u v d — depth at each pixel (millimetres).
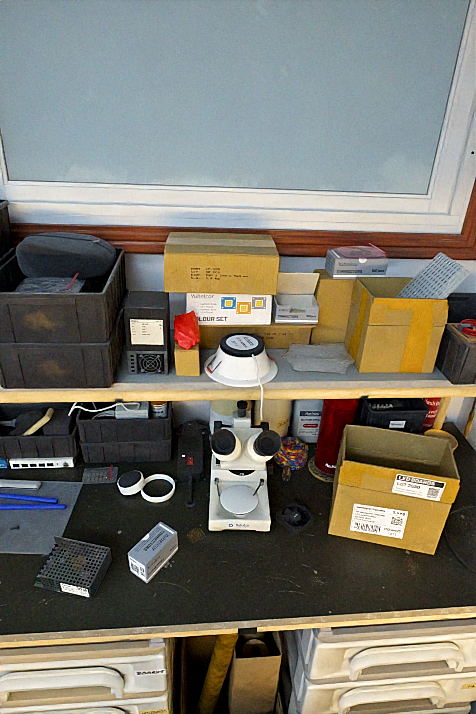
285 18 865
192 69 891
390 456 966
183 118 930
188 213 995
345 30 883
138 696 912
